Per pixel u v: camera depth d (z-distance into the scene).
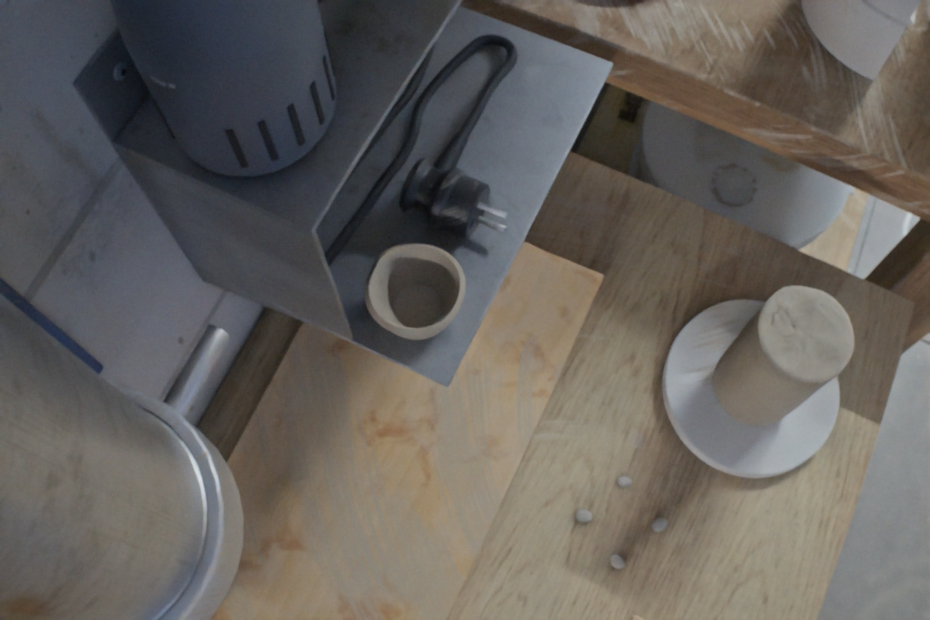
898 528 1.333
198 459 0.346
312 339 0.681
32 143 0.369
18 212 0.379
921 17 0.671
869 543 1.325
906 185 0.627
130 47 0.330
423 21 0.449
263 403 0.661
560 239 0.734
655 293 0.715
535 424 0.654
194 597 0.324
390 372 0.670
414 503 0.632
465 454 0.646
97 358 0.497
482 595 0.623
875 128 0.626
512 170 0.586
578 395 0.682
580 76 0.617
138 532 0.270
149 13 0.301
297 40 0.344
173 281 0.549
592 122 1.442
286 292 0.512
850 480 0.652
